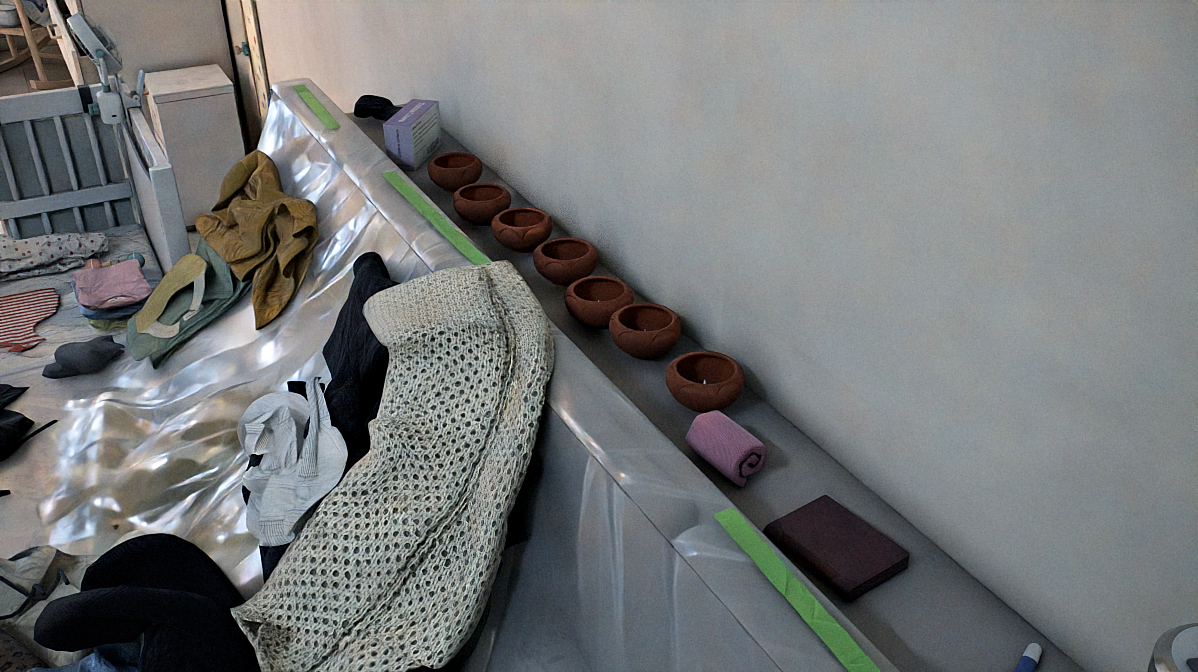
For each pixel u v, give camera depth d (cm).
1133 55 83.6
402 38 239.9
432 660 118.6
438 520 123.8
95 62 253.6
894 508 123.6
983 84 97.2
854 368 123.9
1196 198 81.9
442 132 228.1
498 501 122.1
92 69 412.0
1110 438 94.3
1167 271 85.5
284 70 356.4
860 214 116.4
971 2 96.2
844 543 116.0
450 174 196.5
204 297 211.9
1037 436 101.7
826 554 114.5
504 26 188.5
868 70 109.9
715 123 137.1
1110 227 89.1
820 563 113.4
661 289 160.7
